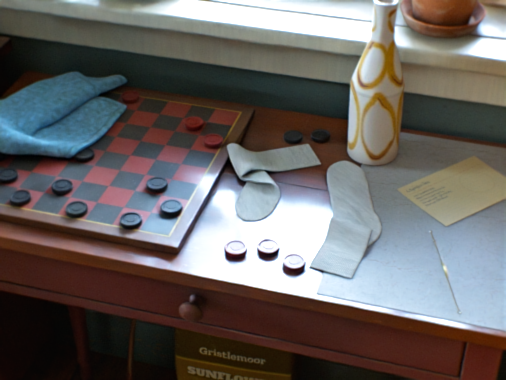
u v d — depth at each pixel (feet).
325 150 4.640
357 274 3.898
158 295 4.228
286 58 4.810
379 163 4.517
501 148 4.648
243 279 3.879
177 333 5.495
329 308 3.792
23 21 5.150
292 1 4.787
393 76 4.262
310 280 3.874
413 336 3.926
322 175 4.470
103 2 4.779
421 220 4.188
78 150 4.481
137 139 4.637
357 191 4.349
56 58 5.303
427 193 4.344
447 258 3.980
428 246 4.043
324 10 4.703
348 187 4.377
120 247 4.045
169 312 4.275
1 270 4.439
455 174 4.463
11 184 4.336
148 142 4.616
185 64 5.076
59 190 4.254
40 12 4.867
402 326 3.735
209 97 5.159
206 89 5.133
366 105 4.328
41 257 4.303
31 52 5.329
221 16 4.650
